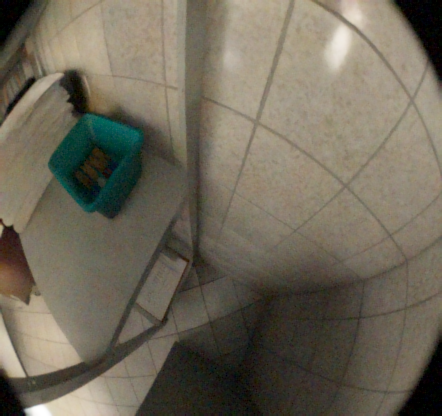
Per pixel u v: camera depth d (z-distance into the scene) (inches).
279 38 3.97
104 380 22.32
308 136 6.36
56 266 8.20
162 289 29.30
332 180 7.07
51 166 7.81
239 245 19.82
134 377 24.89
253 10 3.50
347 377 6.39
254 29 4.12
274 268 19.69
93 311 7.78
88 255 9.16
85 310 7.65
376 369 3.88
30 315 20.93
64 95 8.73
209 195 14.90
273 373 17.41
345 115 4.51
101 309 7.97
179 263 31.70
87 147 11.72
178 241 35.92
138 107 10.53
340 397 5.48
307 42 3.49
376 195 5.54
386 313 5.99
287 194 9.81
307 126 6.05
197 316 33.24
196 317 33.13
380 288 7.95
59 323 6.57
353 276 11.45
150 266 10.30
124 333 29.05
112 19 4.86
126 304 8.46
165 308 27.95
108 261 9.29
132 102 10.35
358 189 6.23
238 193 12.49
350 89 3.65
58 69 9.67
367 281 10.16
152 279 29.77
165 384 12.70
